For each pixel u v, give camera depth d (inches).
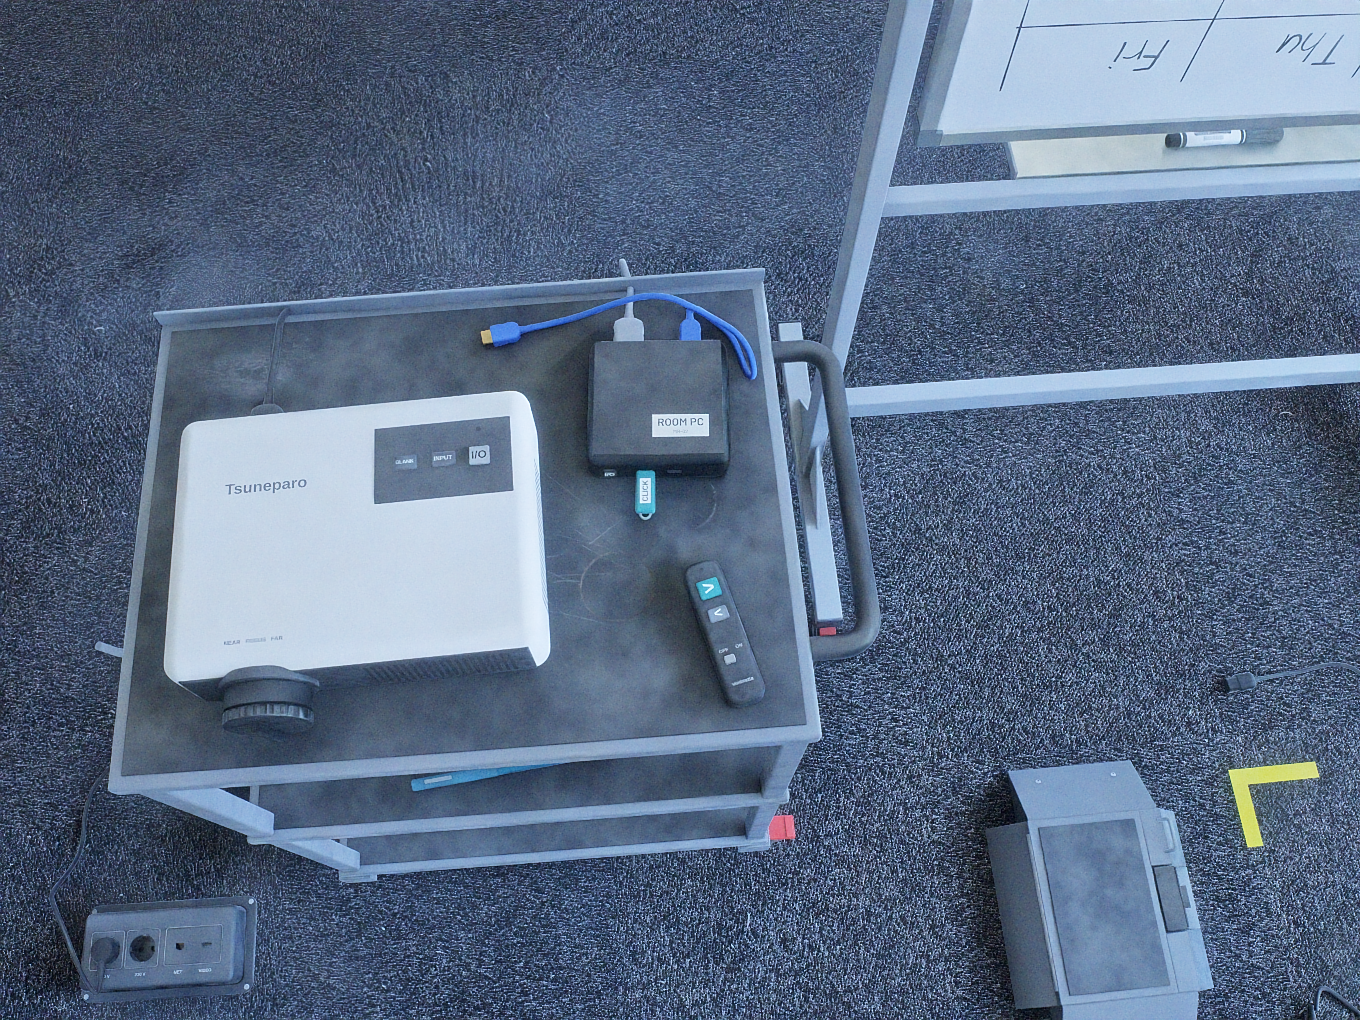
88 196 88.54
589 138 90.55
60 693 72.46
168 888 67.63
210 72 93.67
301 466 37.31
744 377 42.85
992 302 84.21
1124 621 74.25
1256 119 45.70
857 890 67.57
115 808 69.53
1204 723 71.51
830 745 71.07
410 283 85.03
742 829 62.54
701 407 40.20
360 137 90.72
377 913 67.09
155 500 40.88
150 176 89.28
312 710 35.94
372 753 37.21
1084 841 66.04
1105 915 64.37
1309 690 72.32
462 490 36.91
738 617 38.37
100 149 90.45
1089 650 73.47
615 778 49.69
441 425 37.87
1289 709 71.83
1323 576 75.45
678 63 93.73
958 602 74.83
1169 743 71.01
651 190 88.43
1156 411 80.52
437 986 65.46
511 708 37.81
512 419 38.00
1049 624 74.19
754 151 89.97
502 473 37.15
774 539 40.21
